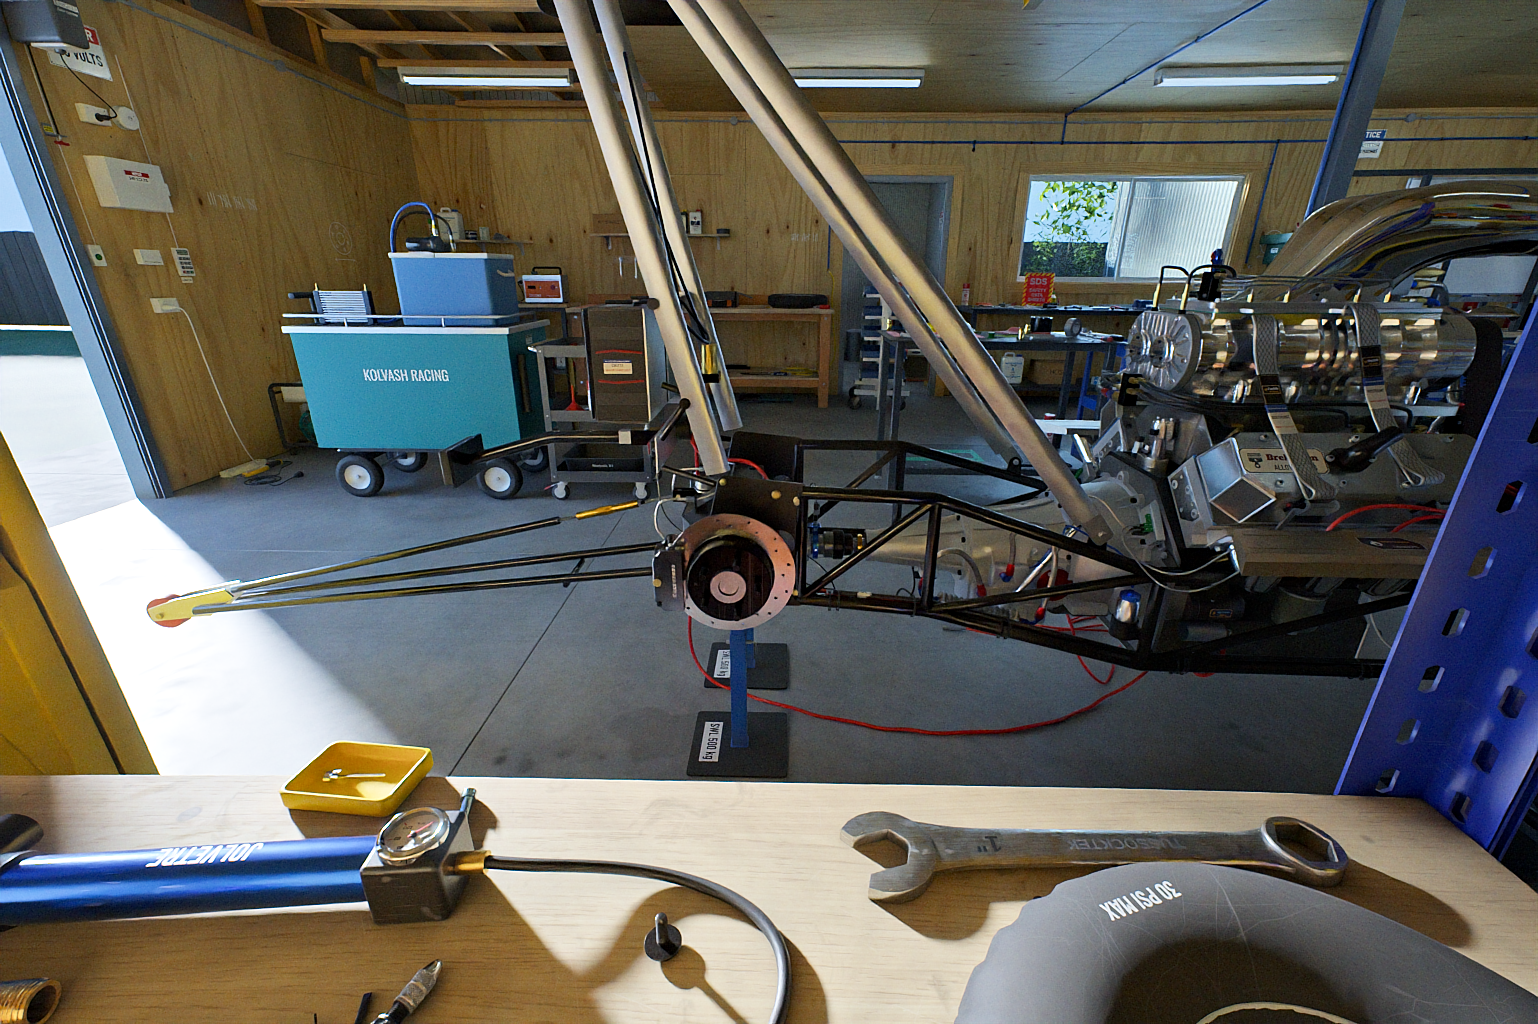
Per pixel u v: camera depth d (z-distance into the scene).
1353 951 0.250
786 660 2.168
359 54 5.456
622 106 5.761
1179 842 0.385
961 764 1.721
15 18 2.930
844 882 0.369
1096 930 0.254
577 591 2.634
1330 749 1.788
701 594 1.443
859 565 2.882
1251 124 5.883
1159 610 1.479
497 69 4.682
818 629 2.367
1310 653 1.682
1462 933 0.347
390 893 0.335
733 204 6.195
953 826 0.407
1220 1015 0.239
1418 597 0.386
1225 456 1.387
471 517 3.409
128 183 3.408
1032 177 6.127
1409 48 4.283
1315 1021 0.240
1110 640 2.305
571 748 1.771
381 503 3.607
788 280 6.431
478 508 3.538
